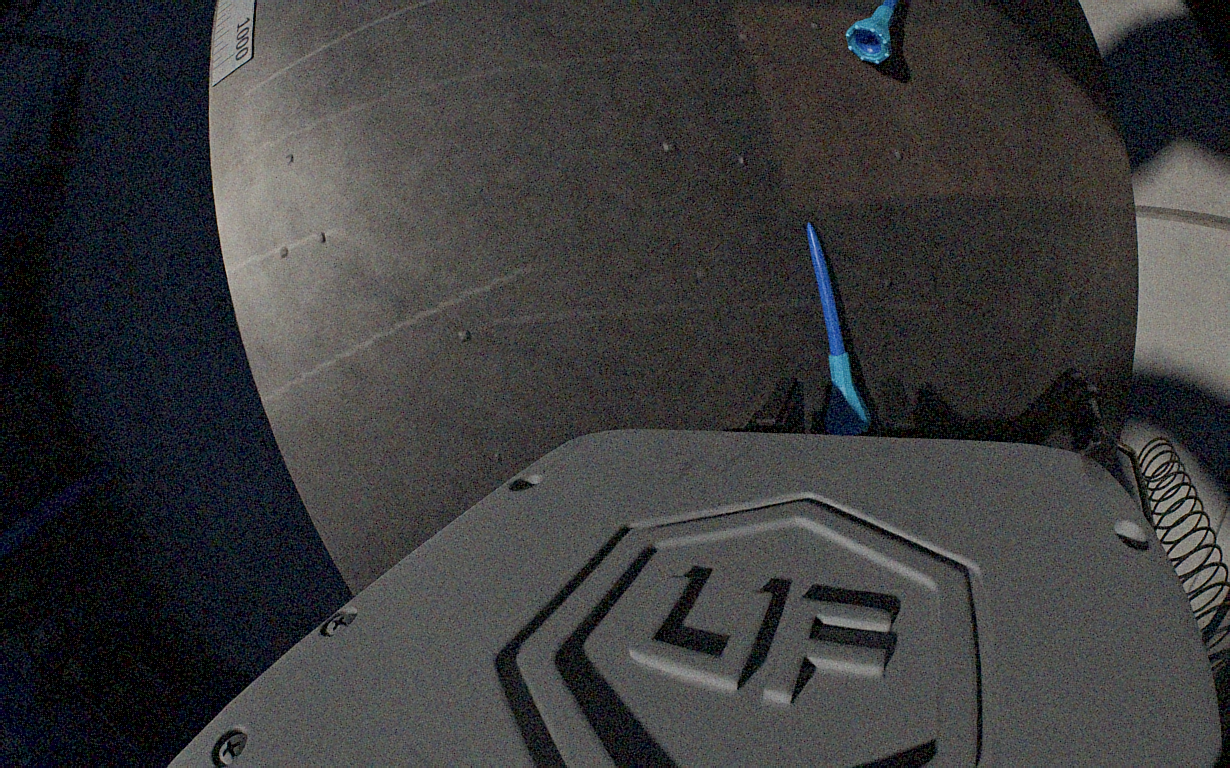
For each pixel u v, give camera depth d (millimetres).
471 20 108
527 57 114
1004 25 88
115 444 1109
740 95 119
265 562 1272
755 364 152
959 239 133
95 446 1113
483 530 53
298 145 119
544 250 138
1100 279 132
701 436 66
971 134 116
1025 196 123
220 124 111
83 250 813
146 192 796
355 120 118
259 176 122
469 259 138
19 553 664
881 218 133
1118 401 161
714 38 112
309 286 138
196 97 713
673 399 156
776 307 145
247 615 1391
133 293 911
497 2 105
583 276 141
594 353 150
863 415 141
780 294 143
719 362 151
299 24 99
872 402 157
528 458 162
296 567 1272
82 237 792
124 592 1458
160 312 946
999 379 154
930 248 135
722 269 140
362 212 131
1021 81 100
